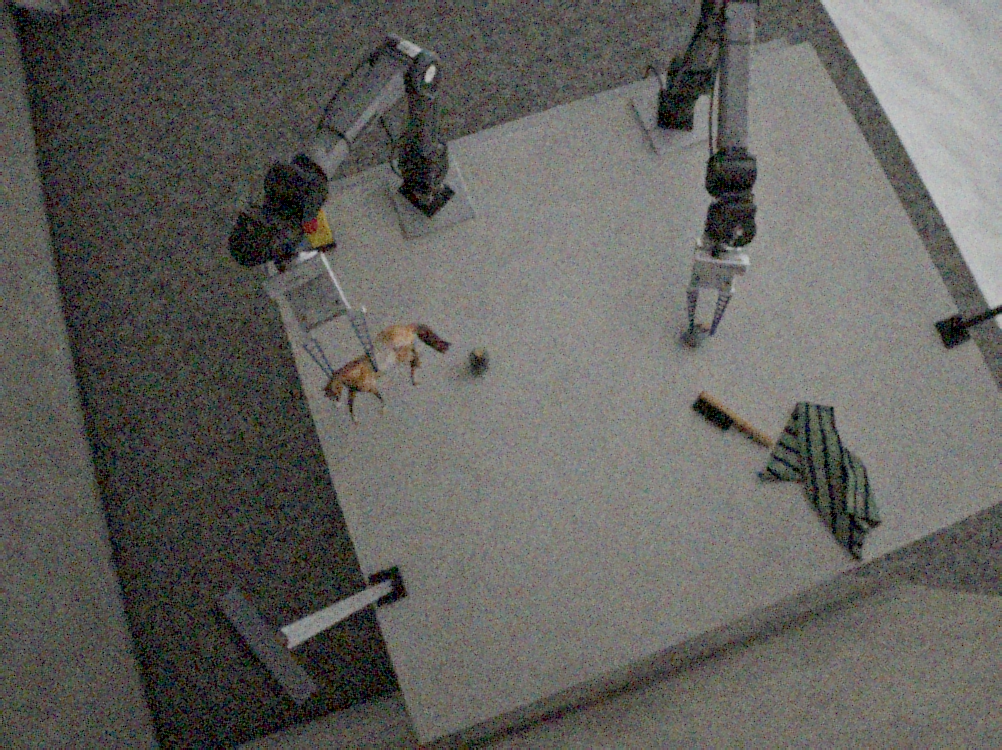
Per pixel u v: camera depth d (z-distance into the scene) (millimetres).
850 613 1168
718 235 1075
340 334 1345
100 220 2350
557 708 1259
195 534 2103
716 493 1273
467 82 2467
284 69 2486
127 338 2250
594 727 1081
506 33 2516
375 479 1281
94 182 2385
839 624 1132
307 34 2521
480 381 1323
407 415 1308
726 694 1011
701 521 1261
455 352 1336
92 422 2185
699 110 1443
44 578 1728
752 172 1067
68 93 2474
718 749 831
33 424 1903
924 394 1314
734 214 1047
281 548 2093
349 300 1361
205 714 1980
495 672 1202
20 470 1780
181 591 2063
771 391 1316
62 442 2017
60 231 2342
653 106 1445
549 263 1377
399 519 1264
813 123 1452
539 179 1420
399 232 1394
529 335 1343
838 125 1451
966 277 2290
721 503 1268
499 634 1217
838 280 1368
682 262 1377
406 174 1333
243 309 2271
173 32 2531
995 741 610
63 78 2490
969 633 879
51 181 2388
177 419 2186
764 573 1239
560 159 1431
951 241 2321
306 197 888
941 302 1357
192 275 2300
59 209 2362
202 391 2207
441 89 2460
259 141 2416
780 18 2533
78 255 2320
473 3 2549
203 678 2004
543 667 1204
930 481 1275
